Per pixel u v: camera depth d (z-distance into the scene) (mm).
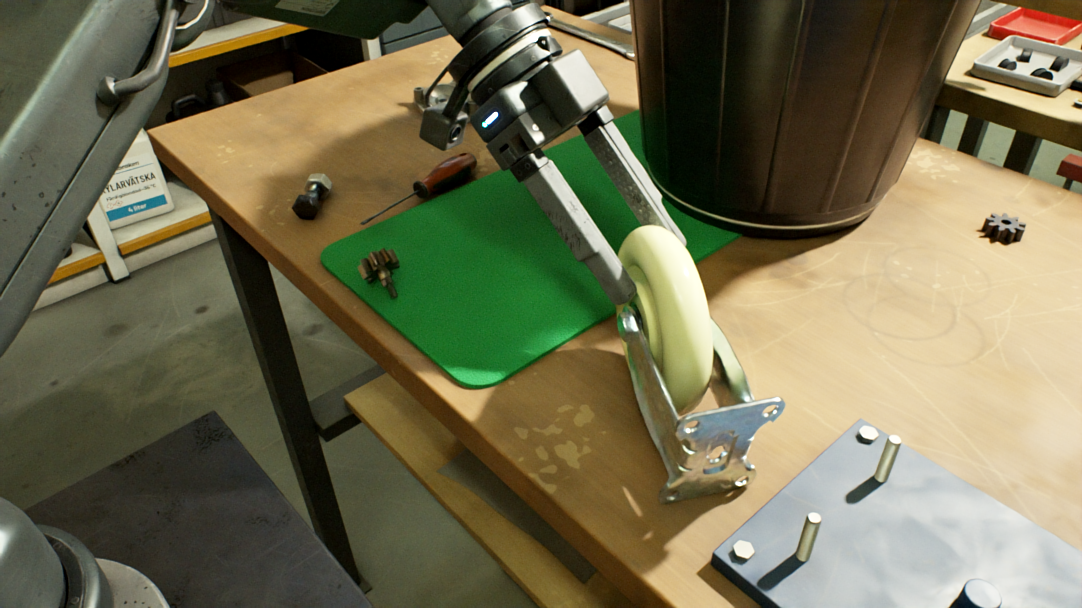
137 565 497
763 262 674
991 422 528
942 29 569
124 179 2144
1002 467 498
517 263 674
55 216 311
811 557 438
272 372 1089
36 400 1841
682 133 663
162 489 543
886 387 555
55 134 303
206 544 508
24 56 304
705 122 637
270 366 1082
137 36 322
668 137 680
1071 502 477
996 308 620
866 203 683
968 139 1440
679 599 433
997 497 481
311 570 491
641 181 528
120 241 2155
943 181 771
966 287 641
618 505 482
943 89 955
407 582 1452
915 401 544
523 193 764
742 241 699
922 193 755
